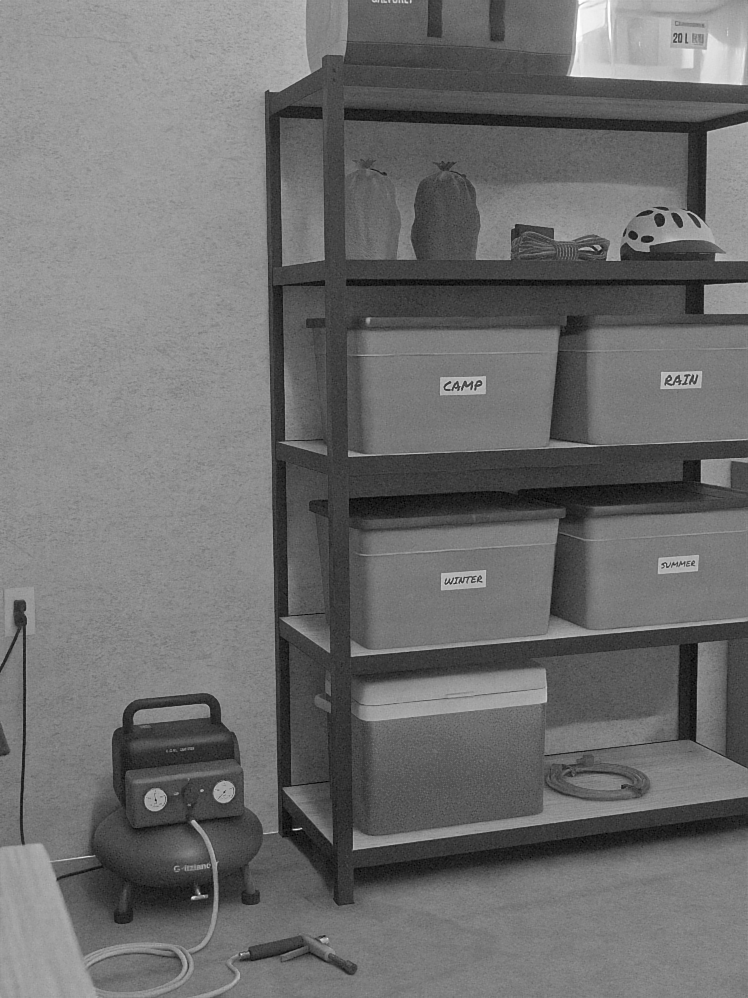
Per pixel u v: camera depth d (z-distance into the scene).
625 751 3.928
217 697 3.584
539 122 3.681
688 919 3.113
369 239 3.205
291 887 3.312
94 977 2.866
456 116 3.605
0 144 3.268
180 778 3.103
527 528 3.293
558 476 3.828
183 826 3.119
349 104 3.448
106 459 3.427
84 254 3.356
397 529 3.186
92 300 3.374
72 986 0.736
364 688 3.256
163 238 3.413
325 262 3.059
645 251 3.458
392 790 3.293
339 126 3.006
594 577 3.378
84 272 3.361
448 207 3.249
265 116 3.447
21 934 0.800
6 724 3.419
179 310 3.444
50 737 3.457
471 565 3.263
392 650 3.217
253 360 3.518
